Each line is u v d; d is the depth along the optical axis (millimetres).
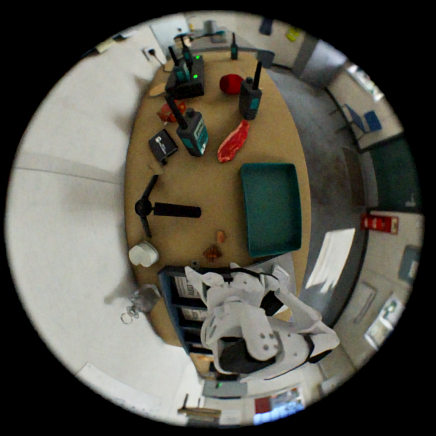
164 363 260
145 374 127
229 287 113
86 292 129
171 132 266
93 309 127
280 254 255
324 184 1018
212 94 244
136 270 308
